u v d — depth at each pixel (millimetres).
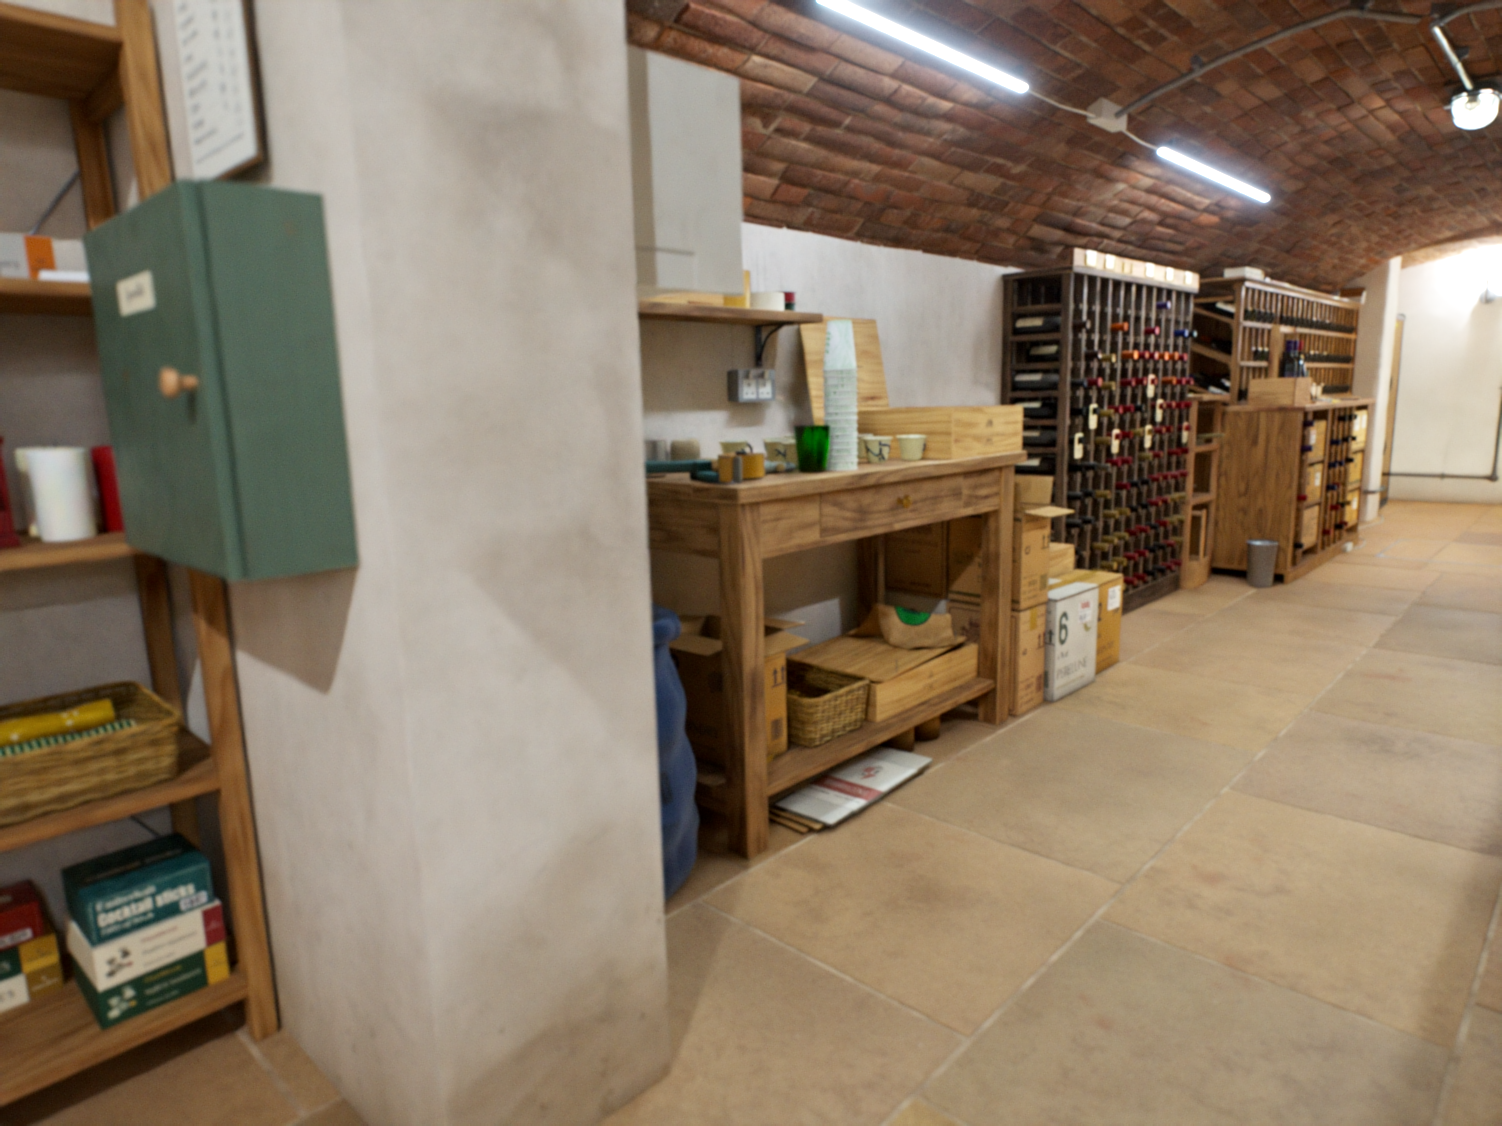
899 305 3042
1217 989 1511
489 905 1101
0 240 1283
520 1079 1160
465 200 988
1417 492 7445
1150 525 4076
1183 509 4404
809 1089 1317
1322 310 5644
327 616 1110
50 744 1276
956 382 3341
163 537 1075
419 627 1000
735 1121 1262
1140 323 3825
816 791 2241
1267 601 4176
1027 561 2735
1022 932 1683
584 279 1108
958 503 2450
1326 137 3453
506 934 1122
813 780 2306
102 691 1537
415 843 1028
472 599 1043
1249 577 4484
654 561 2385
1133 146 3043
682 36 1830
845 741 2262
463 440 1015
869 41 2067
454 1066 1088
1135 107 2672
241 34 994
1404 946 1614
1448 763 2372
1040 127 2702
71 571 1489
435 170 961
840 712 2261
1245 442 4534
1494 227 5746
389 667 1009
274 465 947
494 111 1002
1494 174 4403
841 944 1661
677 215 1266
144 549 1141
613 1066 1273
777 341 2636
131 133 1224
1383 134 3532
